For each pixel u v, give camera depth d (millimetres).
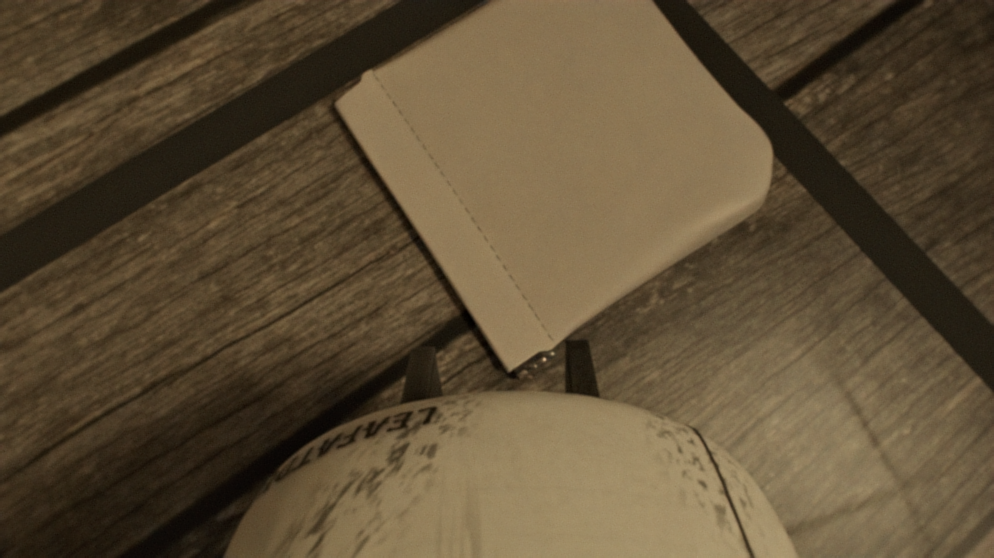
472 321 183
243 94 197
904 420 183
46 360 173
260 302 181
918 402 185
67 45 198
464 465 61
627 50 187
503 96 187
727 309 189
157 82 196
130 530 164
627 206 179
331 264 185
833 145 205
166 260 182
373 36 205
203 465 169
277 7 206
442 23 207
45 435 169
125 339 176
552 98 186
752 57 212
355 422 75
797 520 175
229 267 183
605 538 54
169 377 174
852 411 183
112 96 194
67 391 172
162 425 171
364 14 207
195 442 170
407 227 189
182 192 188
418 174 187
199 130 193
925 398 185
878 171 203
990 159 207
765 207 198
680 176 179
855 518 176
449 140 188
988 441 183
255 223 187
